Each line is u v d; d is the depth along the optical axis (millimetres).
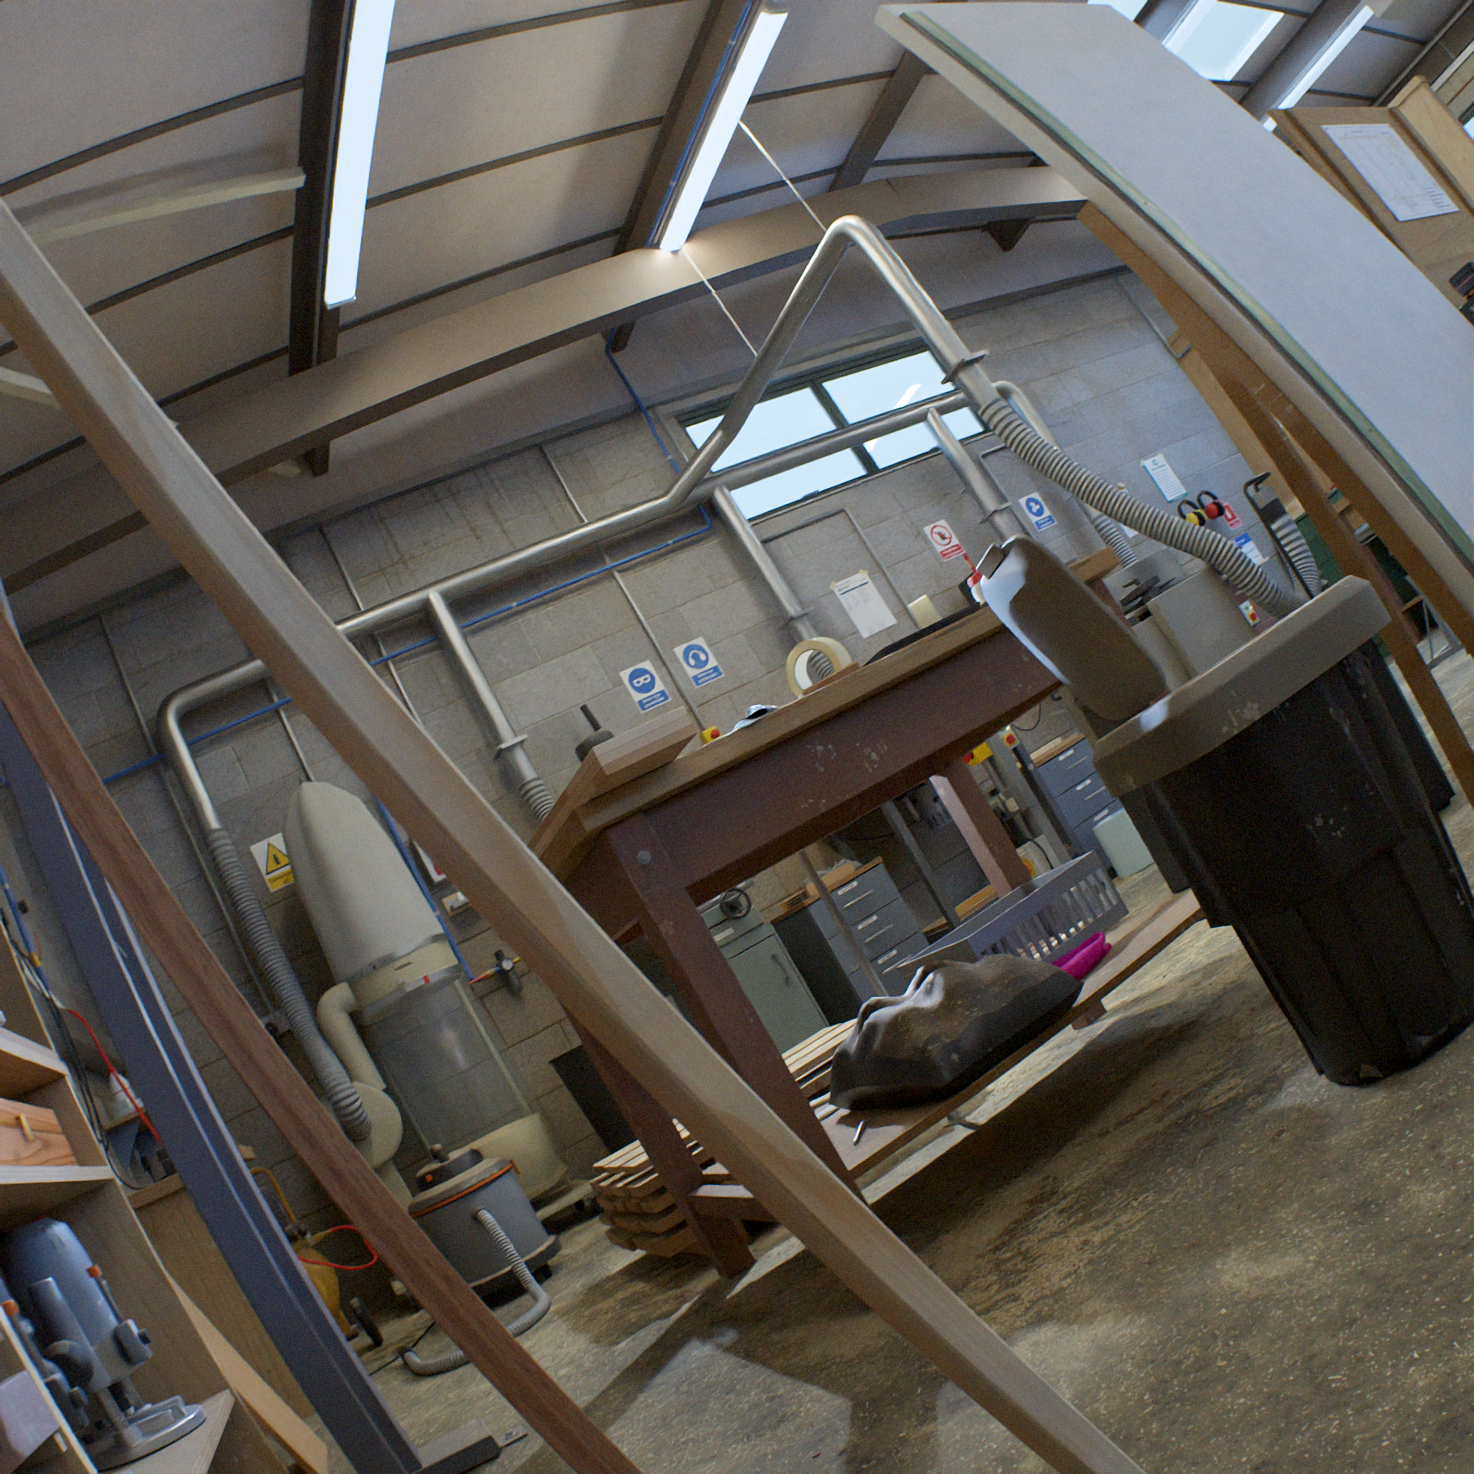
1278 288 1830
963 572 5983
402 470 5309
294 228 3867
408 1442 1749
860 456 6152
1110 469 6588
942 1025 1858
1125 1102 1941
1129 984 2845
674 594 5465
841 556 5802
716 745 1831
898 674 1969
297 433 4266
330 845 4142
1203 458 6893
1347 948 1304
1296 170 2134
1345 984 1313
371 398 4406
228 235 3715
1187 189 1938
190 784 4369
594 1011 457
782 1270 2124
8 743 1632
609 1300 2570
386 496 5185
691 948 1742
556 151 4402
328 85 3257
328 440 4421
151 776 4504
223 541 419
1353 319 1850
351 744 443
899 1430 1181
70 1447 619
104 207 3096
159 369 4116
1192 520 6497
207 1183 1499
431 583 4969
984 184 5936
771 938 4478
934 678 2057
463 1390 2314
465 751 4925
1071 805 5064
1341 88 6869
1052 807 4924
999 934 2347
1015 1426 506
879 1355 1448
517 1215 3221
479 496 5370
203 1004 853
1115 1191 1557
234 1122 4125
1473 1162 945
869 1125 1925
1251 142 2146
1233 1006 2076
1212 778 1378
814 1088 2640
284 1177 4104
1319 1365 810
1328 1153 1213
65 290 409
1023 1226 1644
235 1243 1479
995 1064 1816
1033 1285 1393
